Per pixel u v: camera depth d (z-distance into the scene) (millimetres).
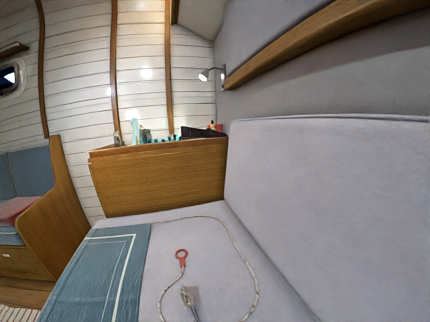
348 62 188
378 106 160
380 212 115
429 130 68
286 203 280
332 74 228
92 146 796
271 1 264
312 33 198
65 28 493
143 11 652
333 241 172
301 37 223
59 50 532
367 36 137
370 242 120
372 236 119
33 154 573
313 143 220
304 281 208
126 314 183
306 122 238
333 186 182
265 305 217
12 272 284
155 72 825
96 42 622
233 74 561
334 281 153
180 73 882
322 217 197
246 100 596
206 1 524
